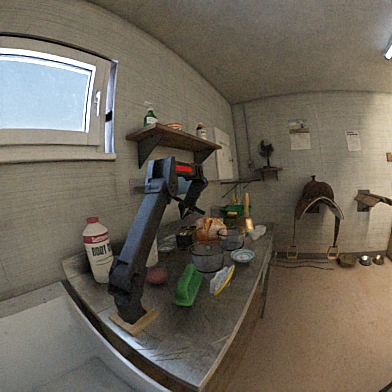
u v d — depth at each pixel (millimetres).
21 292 281
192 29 779
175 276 514
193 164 635
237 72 1381
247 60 1160
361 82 942
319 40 651
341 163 1525
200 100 1406
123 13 516
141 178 828
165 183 435
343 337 557
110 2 389
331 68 957
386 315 442
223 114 1923
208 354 208
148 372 489
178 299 345
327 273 1427
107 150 711
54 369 193
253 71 1339
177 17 646
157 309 348
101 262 451
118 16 525
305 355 581
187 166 578
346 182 1516
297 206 1754
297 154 1846
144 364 540
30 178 368
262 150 1912
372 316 548
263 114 1998
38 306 264
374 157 1218
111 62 621
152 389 148
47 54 307
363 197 1243
